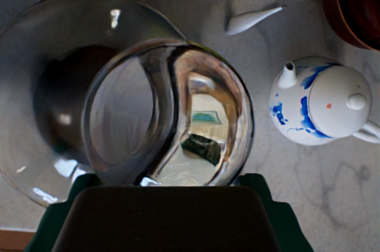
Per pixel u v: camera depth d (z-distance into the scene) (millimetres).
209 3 465
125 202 73
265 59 489
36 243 124
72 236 63
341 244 539
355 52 519
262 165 500
